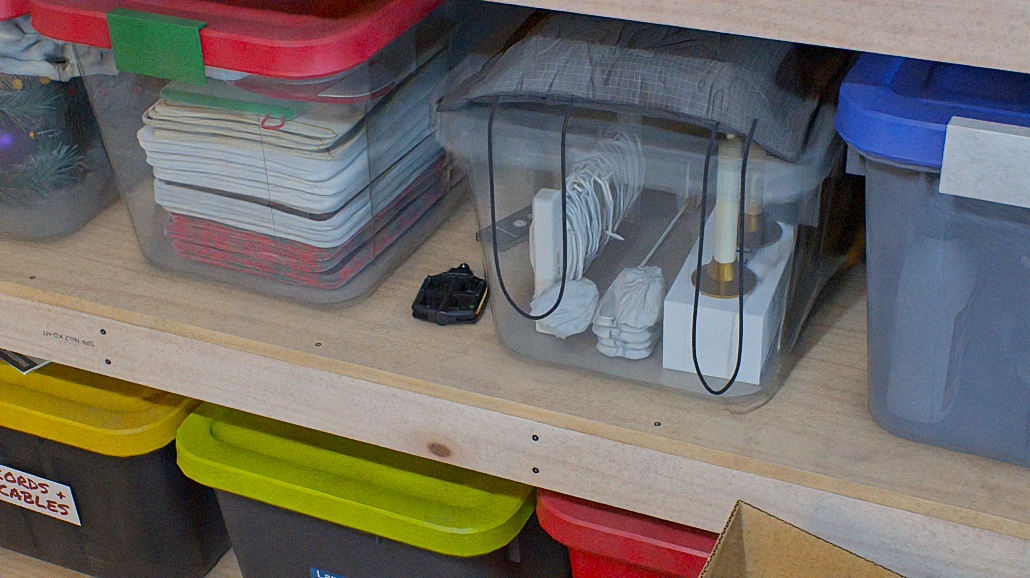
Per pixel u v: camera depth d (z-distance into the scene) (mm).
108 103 2250
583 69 1405
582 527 1642
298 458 1867
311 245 1749
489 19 2089
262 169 1699
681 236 1861
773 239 1658
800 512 1496
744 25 1260
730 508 1531
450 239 1872
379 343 1679
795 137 1360
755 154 1617
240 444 1894
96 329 1796
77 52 1905
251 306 1753
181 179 1759
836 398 1566
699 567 1602
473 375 1621
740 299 1402
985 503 1418
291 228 1735
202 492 2102
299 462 1860
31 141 1962
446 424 1636
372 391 1658
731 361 1576
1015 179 1243
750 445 1503
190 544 2100
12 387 1986
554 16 1471
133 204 1976
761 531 1337
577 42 1420
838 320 1691
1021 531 1398
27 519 2160
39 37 1895
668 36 1419
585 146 2080
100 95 2102
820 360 1625
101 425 1909
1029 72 1182
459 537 1729
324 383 1682
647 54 1387
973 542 1428
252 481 1829
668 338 1590
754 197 1644
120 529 2076
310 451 1876
